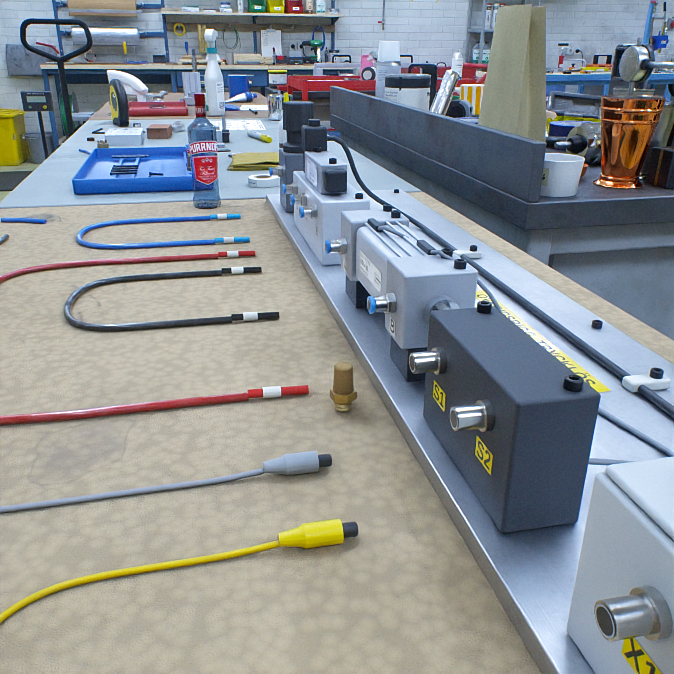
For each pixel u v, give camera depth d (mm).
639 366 474
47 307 604
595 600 237
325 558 312
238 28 6869
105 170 1223
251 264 726
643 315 1142
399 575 303
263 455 390
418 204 947
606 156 1015
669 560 196
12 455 389
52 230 849
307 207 681
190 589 294
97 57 6727
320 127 752
